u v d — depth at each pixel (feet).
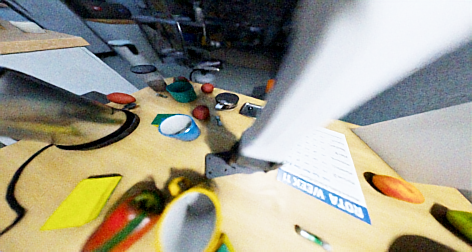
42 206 0.548
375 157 0.937
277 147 0.323
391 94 1.538
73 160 0.716
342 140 1.043
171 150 0.825
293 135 0.268
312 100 0.187
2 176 0.622
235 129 1.034
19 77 0.460
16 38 1.157
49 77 1.374
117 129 0.813
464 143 0.615
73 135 0.625
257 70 7.962
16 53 1.135
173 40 13.253
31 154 0.720
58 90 0.562
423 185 0.794
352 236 0.565
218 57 9.558
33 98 0.470
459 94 1.019
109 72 1.866
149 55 7.129
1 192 0.573
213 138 0.938
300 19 0.194
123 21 5.753
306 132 0.259
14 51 1.110
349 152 0.947
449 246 0.568
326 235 0.559
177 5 11.164
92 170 0.683
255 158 0.440
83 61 1.556
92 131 0.684
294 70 0.194
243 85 5.990
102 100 1.536
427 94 1.211
